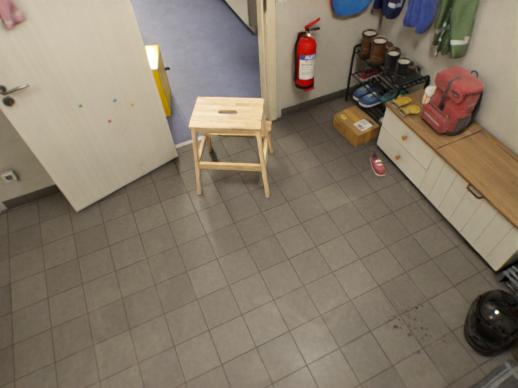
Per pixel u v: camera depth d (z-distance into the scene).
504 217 1.986
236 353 2.005
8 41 1.729
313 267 2.313
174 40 4.012
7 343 2.060
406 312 2.124
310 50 2.611
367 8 2.779
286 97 3.065
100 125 2.303
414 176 2.594
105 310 2.166
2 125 2.210
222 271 2.308
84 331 2.092
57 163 2.268
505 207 2.004
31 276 2.310
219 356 1.997
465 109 2.175
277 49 2.689
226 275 2.291
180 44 3.958
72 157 2.310
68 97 2.068
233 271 2.307
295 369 1.949
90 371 1.961
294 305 2.165
